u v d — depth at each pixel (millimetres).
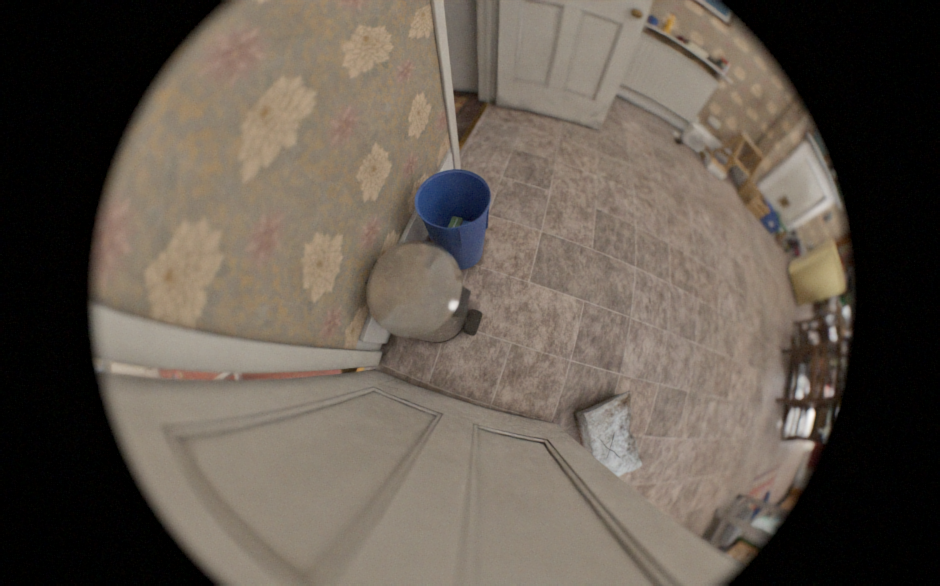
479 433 520
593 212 977
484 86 1110
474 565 112
